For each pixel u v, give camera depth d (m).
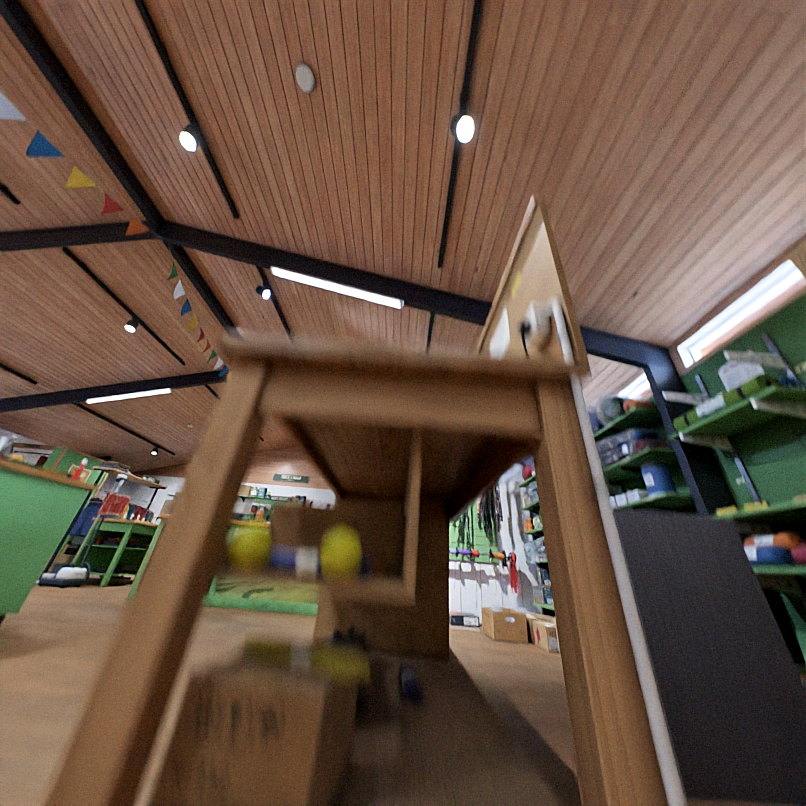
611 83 1.346
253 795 0.362
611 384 2.849
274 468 8.005
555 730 1.190
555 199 1.777
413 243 2.319
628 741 0.337
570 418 0.535
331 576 0.468
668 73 1.274
